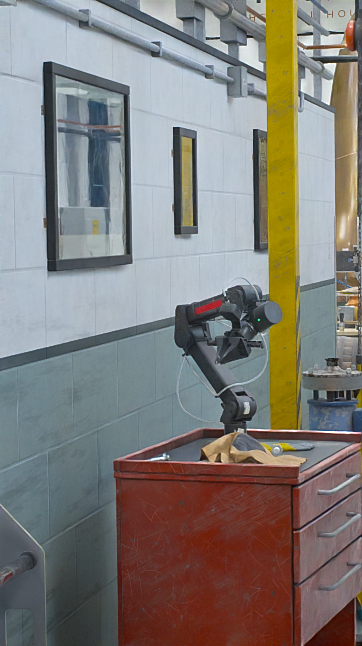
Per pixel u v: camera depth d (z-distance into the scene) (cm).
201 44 588.3
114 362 476.9
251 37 4031.7
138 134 504.2
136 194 501.7
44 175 413.0
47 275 415.2
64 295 429.3
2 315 381.9
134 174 499.5
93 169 451.4
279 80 483.2
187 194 564.0
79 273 442.6
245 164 673.5
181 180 550.0
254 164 689.8
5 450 383.8
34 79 405.4
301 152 817.1
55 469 421.5
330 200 918.3
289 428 488.7
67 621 431.5
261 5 4033.7
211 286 608.2
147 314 514.7
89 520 451.6
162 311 534.0
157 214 527.6
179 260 557.7
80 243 439.1
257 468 393.8
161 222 532.8
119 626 408.2
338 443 449.4
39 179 409.0
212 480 397.7
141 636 406.4
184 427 564.6
